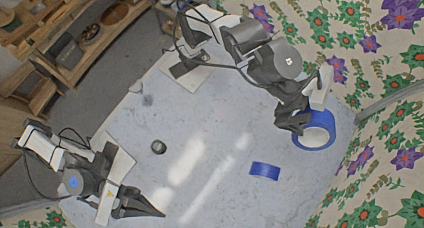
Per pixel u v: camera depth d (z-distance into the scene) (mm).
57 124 1803
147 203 449
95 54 1889
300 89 316
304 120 364
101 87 1940
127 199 362
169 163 842
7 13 1117
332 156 847
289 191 802
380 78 635
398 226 354
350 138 873
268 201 790
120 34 2161
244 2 862
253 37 370
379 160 541
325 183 807
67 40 1654
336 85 878
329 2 571
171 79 966
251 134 883
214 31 441
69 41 1684
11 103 1397
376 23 495
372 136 675
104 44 1926
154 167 835
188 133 884
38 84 1731
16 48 1103
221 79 966
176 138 876
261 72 358
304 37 800
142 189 803
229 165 841
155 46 2091
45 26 1180
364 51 612
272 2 759
